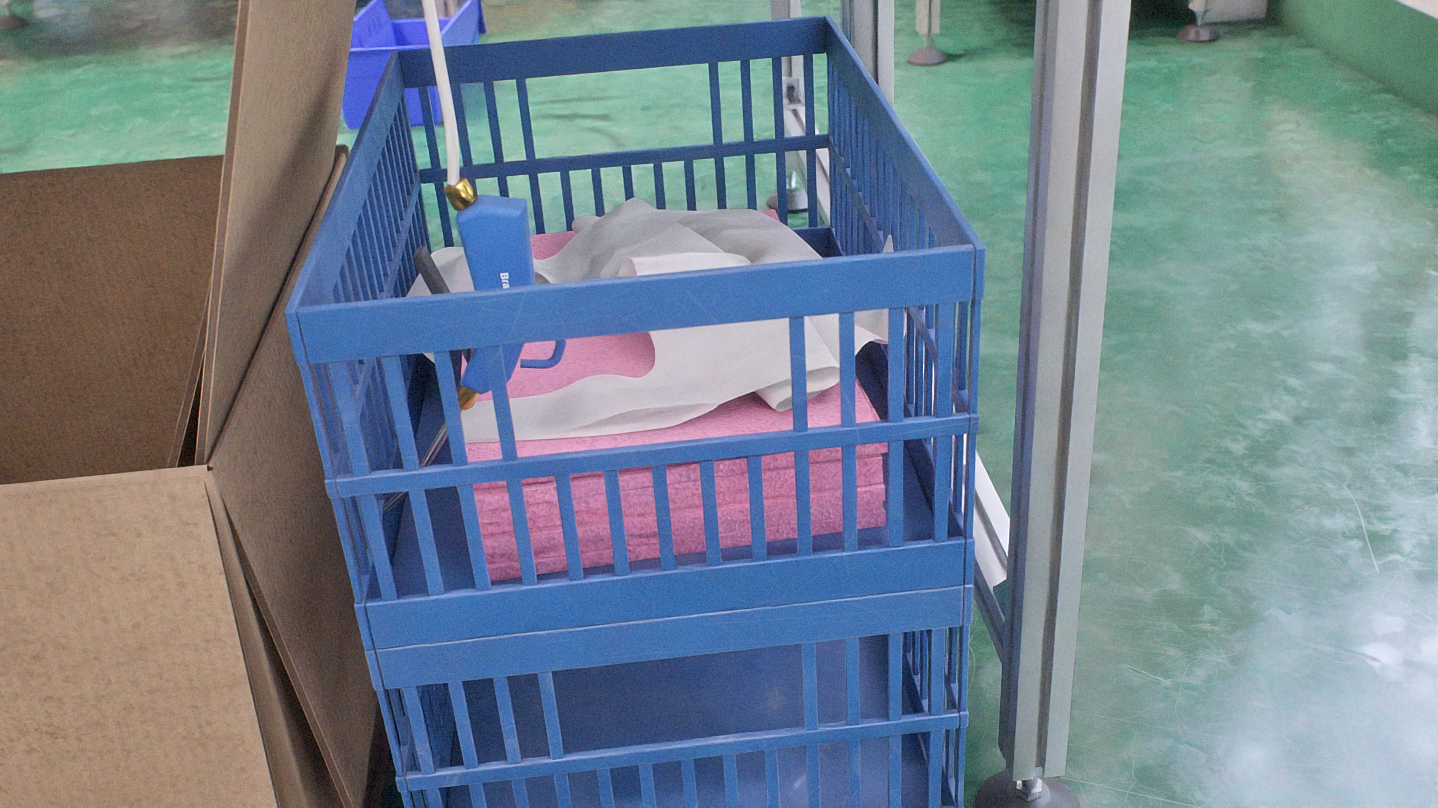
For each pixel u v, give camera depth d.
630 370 0.905
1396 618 1.231
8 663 0.804
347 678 0.963
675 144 2.441
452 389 0.710
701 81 2.762
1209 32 2.806
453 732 1.043
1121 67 0.756
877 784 0.959
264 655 0.842
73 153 2.584
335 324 0.685
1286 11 2.834
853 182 1.061
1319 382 1.598
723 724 1.020
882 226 0.975
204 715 0.827
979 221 2.065
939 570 0.798
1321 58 2.669
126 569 0.790
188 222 1.273
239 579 0.813
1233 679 1.174
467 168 1.142
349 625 0.992
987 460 1.493
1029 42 2.874
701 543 0.843
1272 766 1.086
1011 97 2.566
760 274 0.696
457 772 0.836
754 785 0.965
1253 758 1.094
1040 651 0.955
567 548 0.765
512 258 0.752
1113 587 1.291
